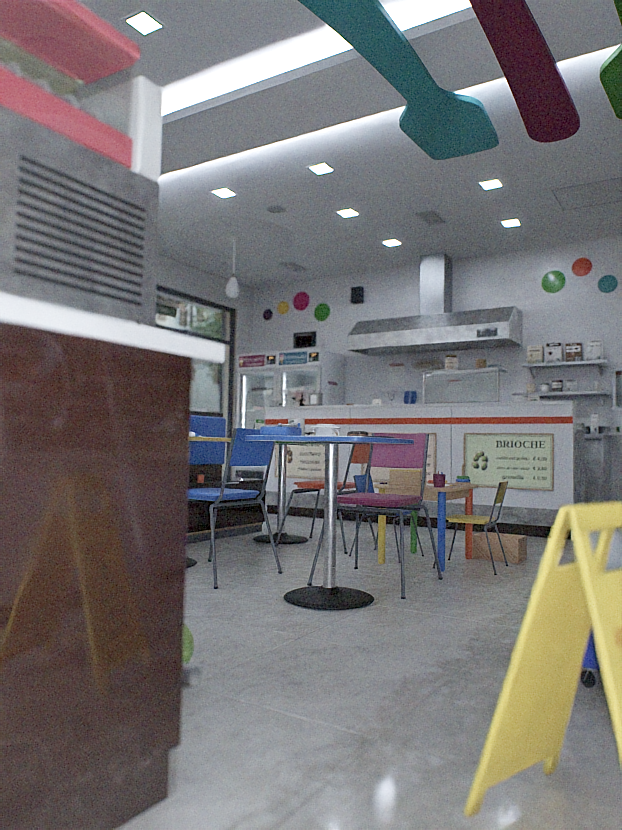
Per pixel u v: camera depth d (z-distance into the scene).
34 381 1.021
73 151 1.318
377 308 8.779
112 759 1.140
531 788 1.319
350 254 8.133
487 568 3.803
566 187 5.933
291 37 3.988
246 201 6.443
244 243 7.773
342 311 9.069
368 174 5.752
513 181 5.836
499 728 1.191
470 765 1.412
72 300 1.310
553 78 3.985
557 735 1.351
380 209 6.586
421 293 8.079
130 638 1.181
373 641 2.313
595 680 1.877
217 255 8.287
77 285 1.321
